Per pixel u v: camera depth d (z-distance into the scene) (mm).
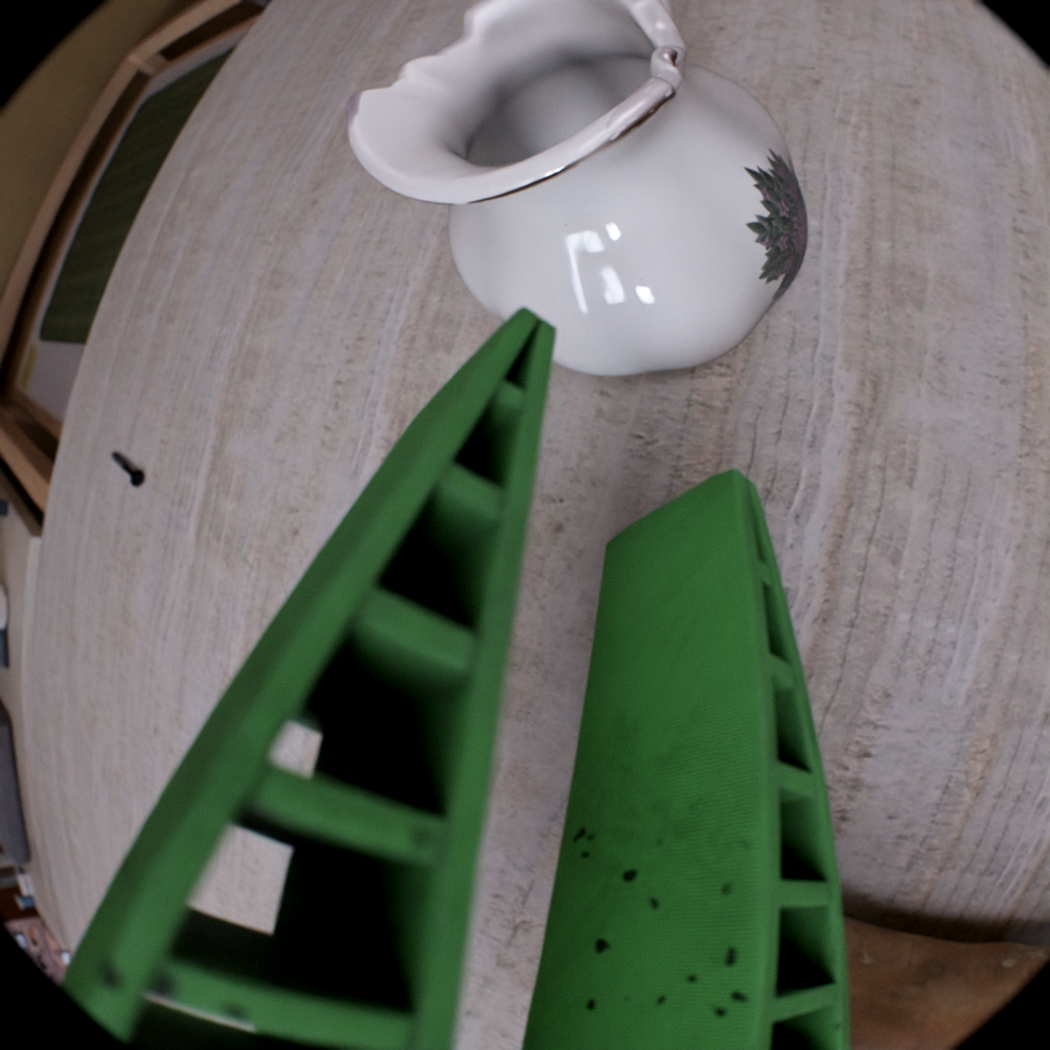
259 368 232
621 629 67
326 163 234
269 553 219
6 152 576
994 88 121
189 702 237
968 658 125
